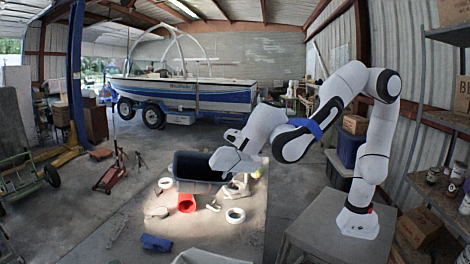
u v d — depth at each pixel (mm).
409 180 694
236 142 563
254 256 483
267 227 1457
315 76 5982
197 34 8504
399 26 1552
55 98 4466
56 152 2160
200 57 8590
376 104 540
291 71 7816
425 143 1123
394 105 484
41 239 668
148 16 7038
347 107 3090
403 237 585
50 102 4225
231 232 609
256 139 542
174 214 691
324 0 4154
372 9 2163
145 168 2461
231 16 7507
